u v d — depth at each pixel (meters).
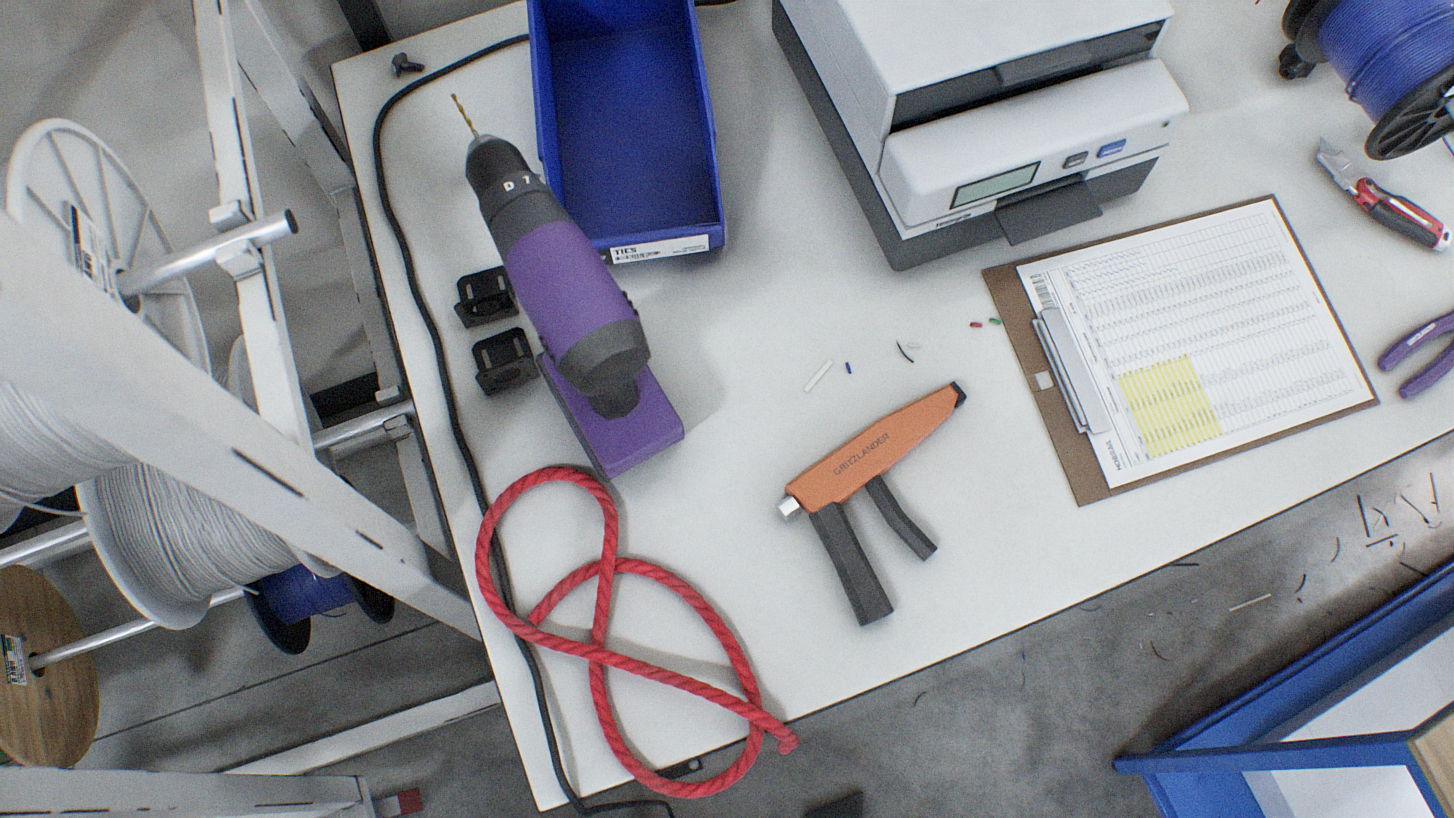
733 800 1.615
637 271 0.934
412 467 1.038
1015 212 0.869
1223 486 0.862
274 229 0.696
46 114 0.976
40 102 0.959
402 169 0.975
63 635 1.415
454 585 0.937
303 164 1.219
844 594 0.834
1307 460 0.870
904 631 0.823
